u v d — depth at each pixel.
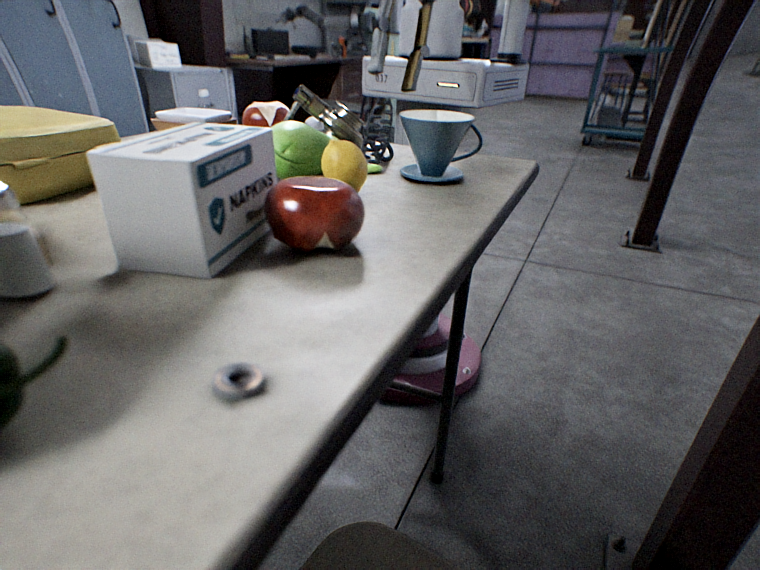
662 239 2.839
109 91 2.562
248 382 0.302
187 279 0.439
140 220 0.421
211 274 0.440
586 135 5.232
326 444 0.281
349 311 0.401
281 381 0.317
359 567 0.504
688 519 0.837
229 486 0.244
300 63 3.555
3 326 0.361
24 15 2.226
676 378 1.661
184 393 0.304
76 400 0.294
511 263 2.457
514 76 1.156
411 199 0.679
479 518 1.148
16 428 0.273
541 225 2.972
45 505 0.231
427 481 1.235
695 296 2.210
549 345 1.809
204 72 2.892
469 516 1.151
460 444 1.351
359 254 0.505
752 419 0.715
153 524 0.224
